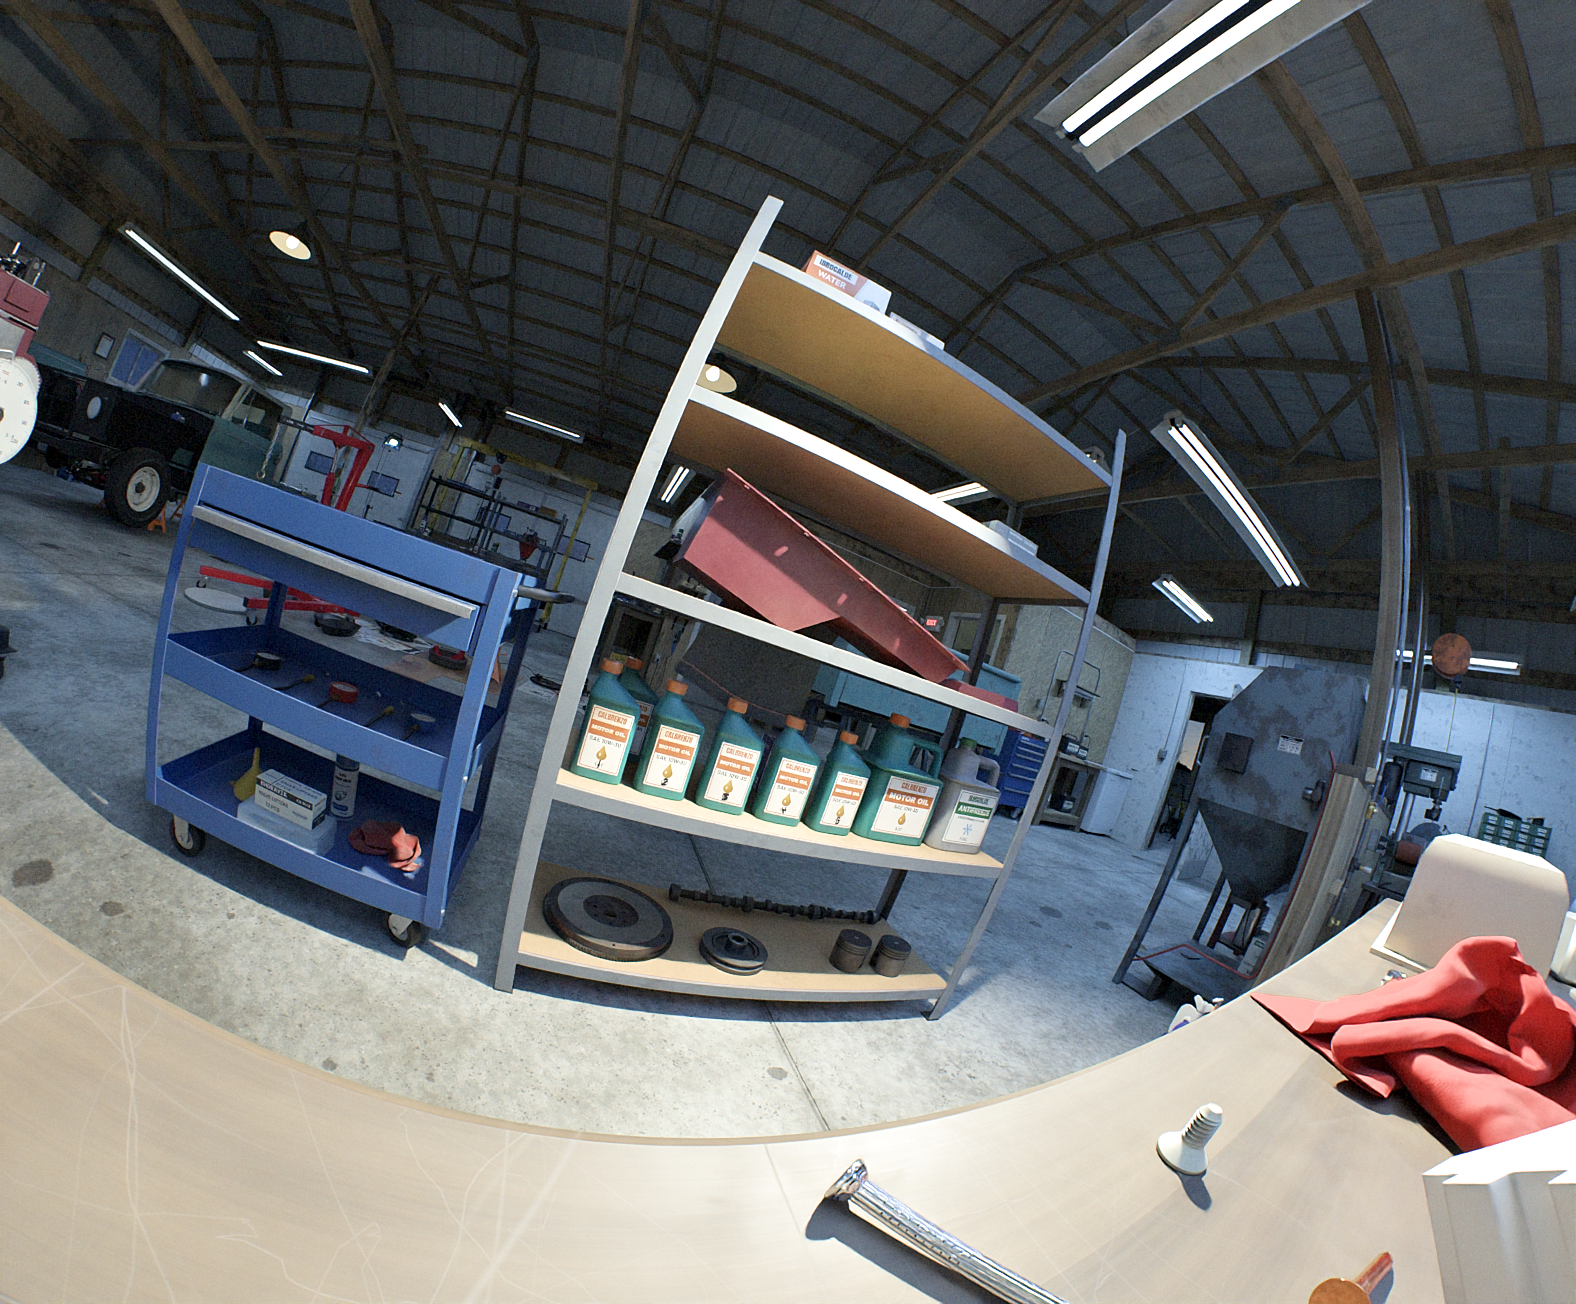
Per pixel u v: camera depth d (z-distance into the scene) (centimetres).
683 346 692.7
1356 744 122.7
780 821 111.0
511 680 125.0
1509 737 157.8
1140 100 80.3
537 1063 72.0
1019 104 143.7
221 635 79.7
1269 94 104.4
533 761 236.9
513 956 87.8
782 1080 88.6
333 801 96.2
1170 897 319.7
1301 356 285.3
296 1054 45.5
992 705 117.8
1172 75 66.8
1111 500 126.7
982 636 169.0
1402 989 8.1
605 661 98.7
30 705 54.6
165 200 246.6
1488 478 179.0
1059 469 135.0
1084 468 128.0
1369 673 312.1
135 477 229.4
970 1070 101.9
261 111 250.7
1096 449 308.0
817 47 240.6
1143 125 88.8
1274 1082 6.7
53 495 198.4
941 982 127.6
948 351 607.4
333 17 151.6
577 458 902.2
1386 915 29.0
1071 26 140.2
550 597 88.4
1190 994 154.4
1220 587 505.2
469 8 208.6
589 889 119.9
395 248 514.8
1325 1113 5.1
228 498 62.3
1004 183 330.9
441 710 119.2
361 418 432.2
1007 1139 5.9
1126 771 571.9
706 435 112.7
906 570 704.6
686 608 94.0
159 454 246.7
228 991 46.6
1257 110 120.1
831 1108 82.4
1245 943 171.0
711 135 380.3
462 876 122.1
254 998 49.3
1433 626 249.7
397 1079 53.1
